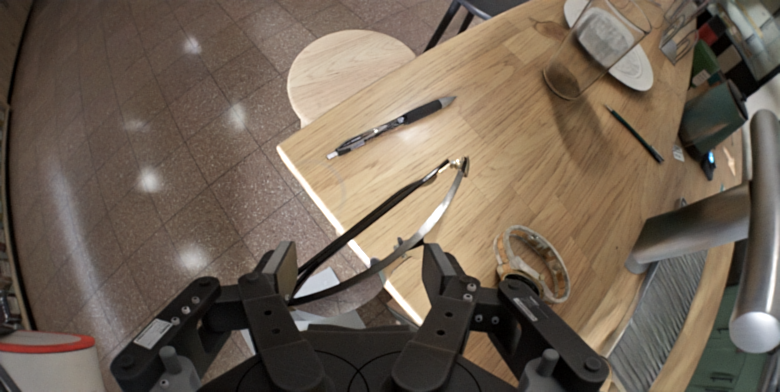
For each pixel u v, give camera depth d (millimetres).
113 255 1142
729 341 724
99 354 967
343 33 705
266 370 59
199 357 80
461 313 83
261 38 1586
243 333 1119
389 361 71
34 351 65
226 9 1658
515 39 341
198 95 1441
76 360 93
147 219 1221
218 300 97
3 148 1087
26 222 1076
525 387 69
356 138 262
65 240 1110
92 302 1046
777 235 108
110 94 1406
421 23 1714
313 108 633
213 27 1601
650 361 346
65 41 1546
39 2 1816
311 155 268
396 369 59
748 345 104
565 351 68
